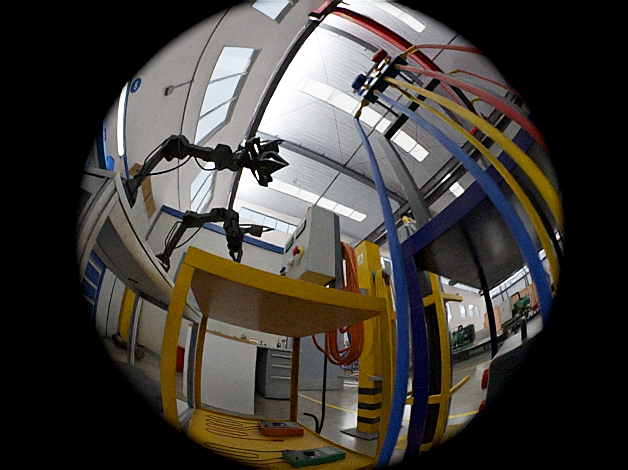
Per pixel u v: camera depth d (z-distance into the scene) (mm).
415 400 179
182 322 2038
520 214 220
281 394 1620
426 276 835
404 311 126
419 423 135
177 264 2470
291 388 702
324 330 667
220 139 4839
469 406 425
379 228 13827
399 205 12937
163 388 130
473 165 97
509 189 183
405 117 511
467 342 3044
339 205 14381
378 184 212
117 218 161
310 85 7454
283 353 1990
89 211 83
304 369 2677
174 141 489
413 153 10476
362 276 1359
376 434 544
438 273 400
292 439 354
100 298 651
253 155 456
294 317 510
